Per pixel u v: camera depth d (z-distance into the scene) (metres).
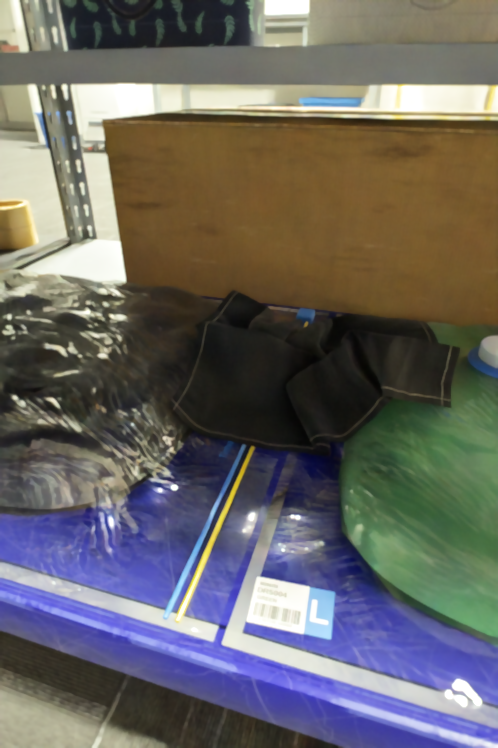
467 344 0.490
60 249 1.149
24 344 0.486
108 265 1.024
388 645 0.271
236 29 0.728
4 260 1.054
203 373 0.469
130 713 0.402
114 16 0.767
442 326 0.520
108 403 0.401
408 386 0.394
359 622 0.283
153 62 0.581
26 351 0.471
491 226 0.563
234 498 0.368
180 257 0.713
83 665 0.436
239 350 0.463
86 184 1.124
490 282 0.596
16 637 0.458
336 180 0.590
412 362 0.397
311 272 0.663
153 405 0.406
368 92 3.249
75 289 0.617
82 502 0.351
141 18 0.756
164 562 0.319
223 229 0.669
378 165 0.567
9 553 0.324
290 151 0.589
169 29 0.751
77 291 0.611
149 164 0.652
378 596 0.298
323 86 3.307
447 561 0.278
